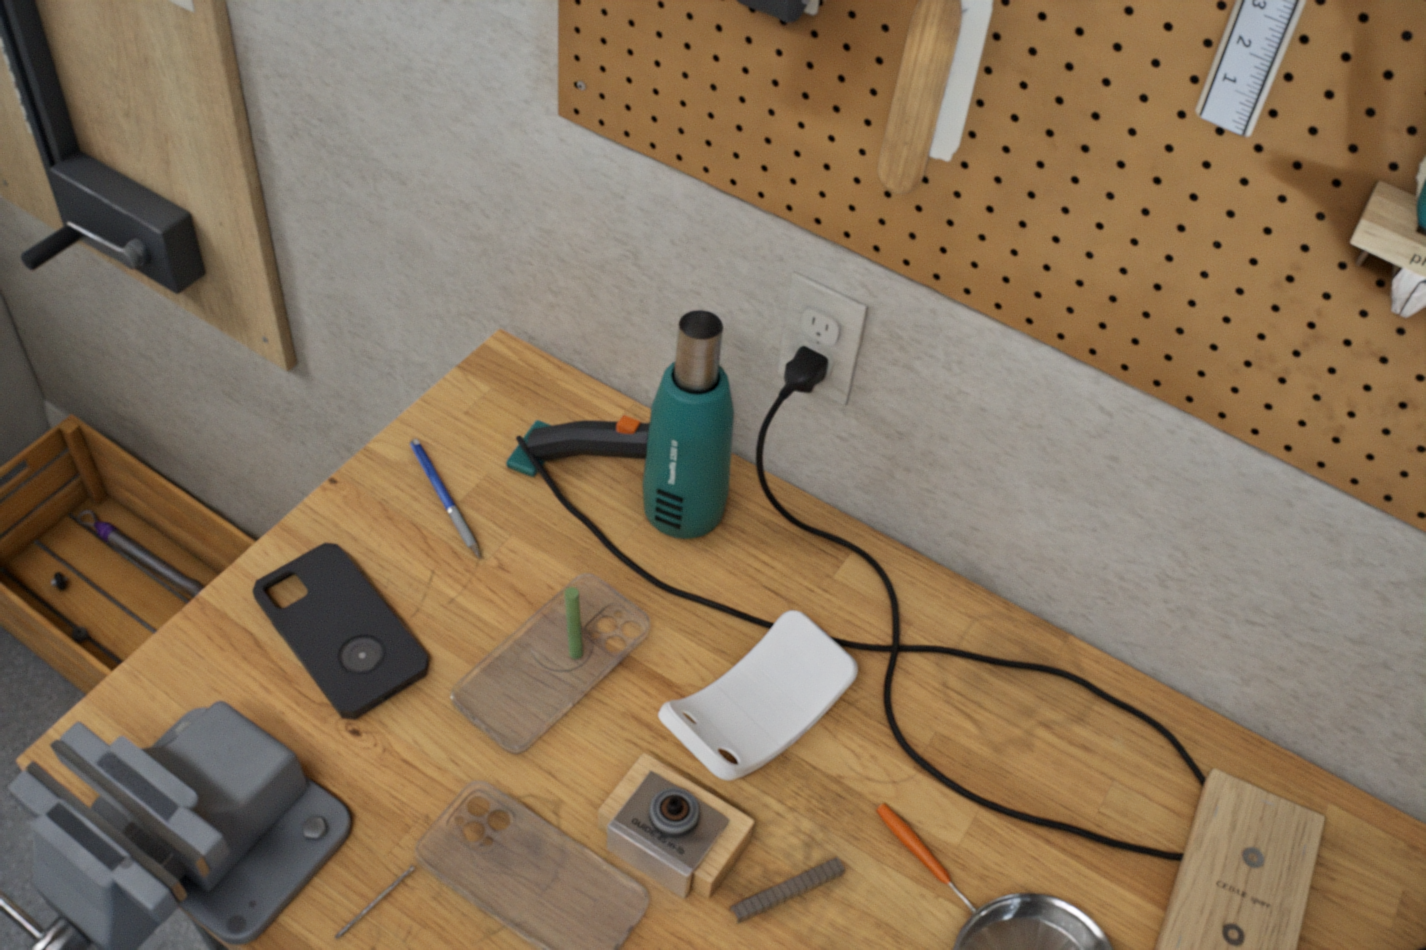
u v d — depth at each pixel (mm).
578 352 1308
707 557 1162
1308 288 811
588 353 1300
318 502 1157
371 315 1477
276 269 1524
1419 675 980
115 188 1534
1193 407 919
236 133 1363
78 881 799
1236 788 1035
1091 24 781
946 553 1197
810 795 1020
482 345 1305
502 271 1293
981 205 911
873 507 1212
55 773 958
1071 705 1097
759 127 975
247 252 1504
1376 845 1033
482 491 1184
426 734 1019
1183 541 1031
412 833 963
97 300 1880
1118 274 885
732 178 1022
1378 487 872
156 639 1046
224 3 1260
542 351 1308
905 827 995
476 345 1398
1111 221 862
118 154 1533
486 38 1101
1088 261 892
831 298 1069
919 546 1211
